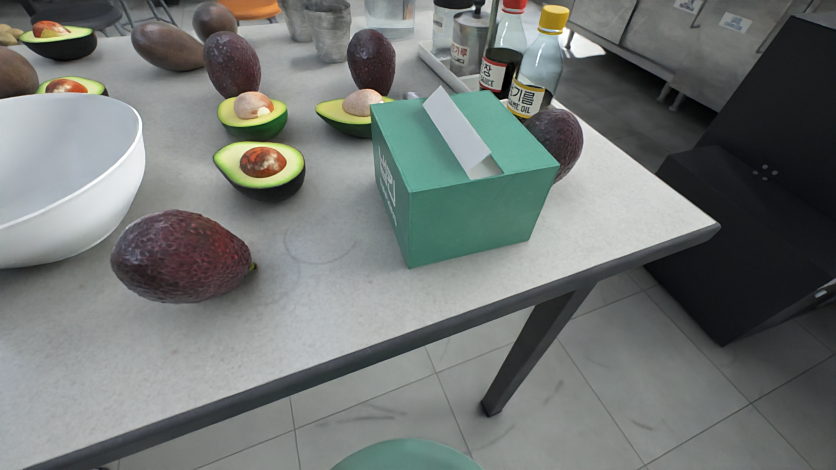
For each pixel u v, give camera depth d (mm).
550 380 996
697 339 1099
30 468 201
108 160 348
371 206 356
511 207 286
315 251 314
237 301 278
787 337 1116
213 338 256
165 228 219
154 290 218
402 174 251
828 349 1093
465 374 999
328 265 305
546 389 979
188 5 3067
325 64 580
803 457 890
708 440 908
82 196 245
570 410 944
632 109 2095
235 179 322
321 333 262
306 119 463
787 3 1473
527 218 305
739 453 891
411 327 268
